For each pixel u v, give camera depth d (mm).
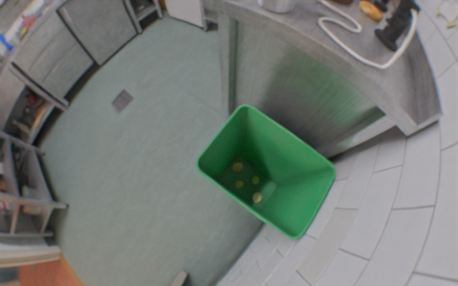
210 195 1014
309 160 542
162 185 1033
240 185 1024
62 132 1169
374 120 289
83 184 1019
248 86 590
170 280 823
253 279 484
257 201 977
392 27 216
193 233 936
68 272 739
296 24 256
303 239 425
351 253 225
